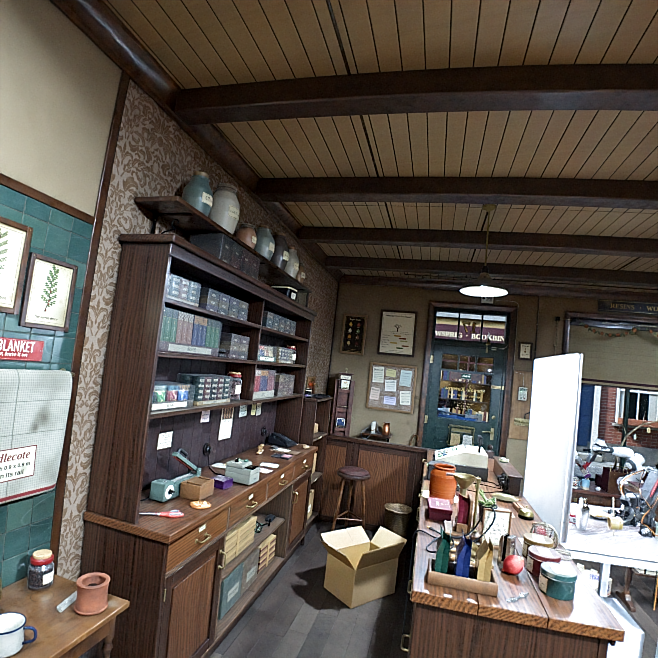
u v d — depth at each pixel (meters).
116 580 1.666
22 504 1.441
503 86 1.601
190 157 2.264
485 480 2.962
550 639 1.256
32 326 1.421
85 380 1.702
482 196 2.568
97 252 1.706
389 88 1.721
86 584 1.349
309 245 4.336
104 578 1.359
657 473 2.204
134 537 1.663
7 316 1.342
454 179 2.604
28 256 1.397
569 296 5.089
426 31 1.490
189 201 2.069
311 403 3.833
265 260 2.782
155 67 1.811
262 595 2.787
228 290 2.739
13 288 1.346
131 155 1.834
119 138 1.753
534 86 1.571
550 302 5.157
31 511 1.479
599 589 2.612
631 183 2.337
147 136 1.910
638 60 1.466
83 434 1.711
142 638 1.611
